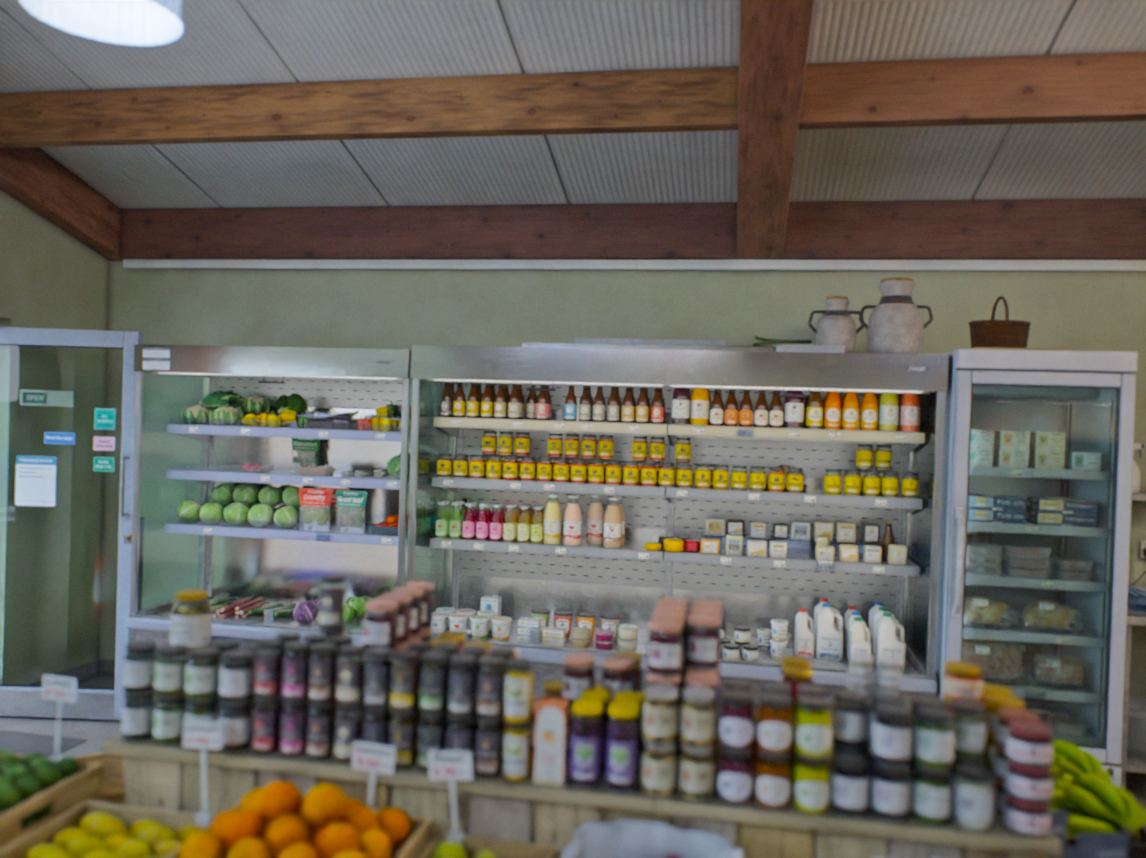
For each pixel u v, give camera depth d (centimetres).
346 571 516.4
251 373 455.4
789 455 472.5
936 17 342.4
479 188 496.4
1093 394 379.8
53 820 191.9
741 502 477.1
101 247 543.8
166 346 463.6
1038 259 466.4
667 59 378.2
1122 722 412.7
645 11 351.3
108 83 426.3
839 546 466.7
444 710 194.1
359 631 449.9
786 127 370.3
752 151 389.3
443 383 501.0
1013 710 183.9
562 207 506.1
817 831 180.2
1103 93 354.0
